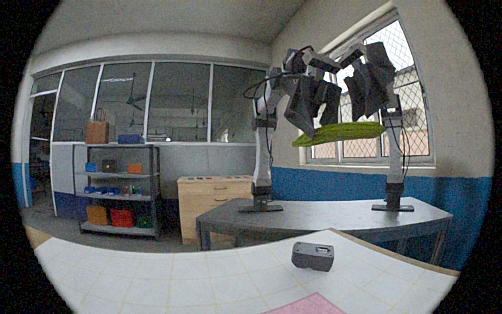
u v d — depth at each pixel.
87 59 1.799
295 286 0.232
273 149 2.773
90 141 1.689
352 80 0.376
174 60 2.441
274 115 0.706
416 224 0.394
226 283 0.246
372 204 0.672
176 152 2.413
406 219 0.447
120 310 0.128
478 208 0.316
